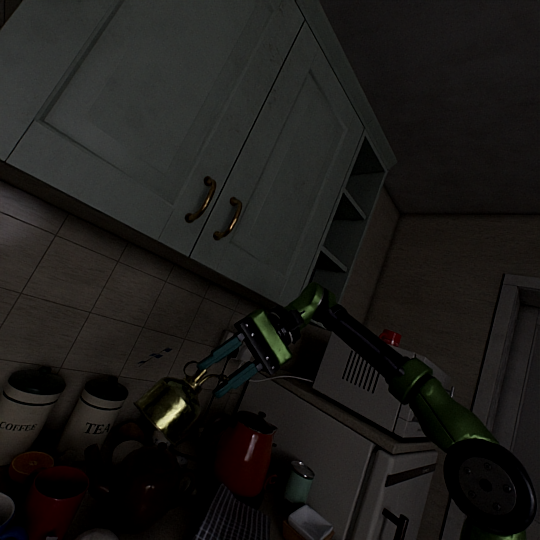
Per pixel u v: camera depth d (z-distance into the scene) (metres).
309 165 0.829
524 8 0.792
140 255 0.826
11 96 0.389
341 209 1.105
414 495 0.963
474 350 1.440
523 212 1.531
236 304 1.097
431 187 1.634
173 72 0.532
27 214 0.644
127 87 0.484
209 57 0.576
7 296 0.640
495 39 0.883
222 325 1.065
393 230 1.984
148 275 0.850
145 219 0.533
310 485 0.814
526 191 1.390
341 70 0.854
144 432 0.843
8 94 0.387
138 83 0.494
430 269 1.738
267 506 0.788
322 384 1.039
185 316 0.954
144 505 0.525
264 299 0.846
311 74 0.789
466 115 1.150
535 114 1.042
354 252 1.082
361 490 0.791
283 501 0.802
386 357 0.382
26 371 0.628
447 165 1.434
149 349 0.884
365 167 1.171
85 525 0.516
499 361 1.352
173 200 0.570
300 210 0.829
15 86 0.390
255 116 0.672
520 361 1.522
